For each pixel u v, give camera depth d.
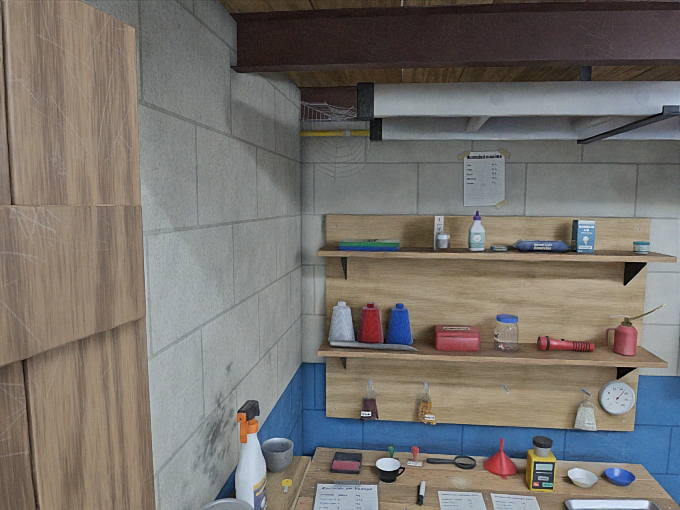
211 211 1.040
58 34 0.361
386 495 1.701
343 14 1.117
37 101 0.346
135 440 0.464
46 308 0.334
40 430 0.357
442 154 1.874
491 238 1.870
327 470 1.860
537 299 1.875
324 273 1.978
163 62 0.817
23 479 0.343
